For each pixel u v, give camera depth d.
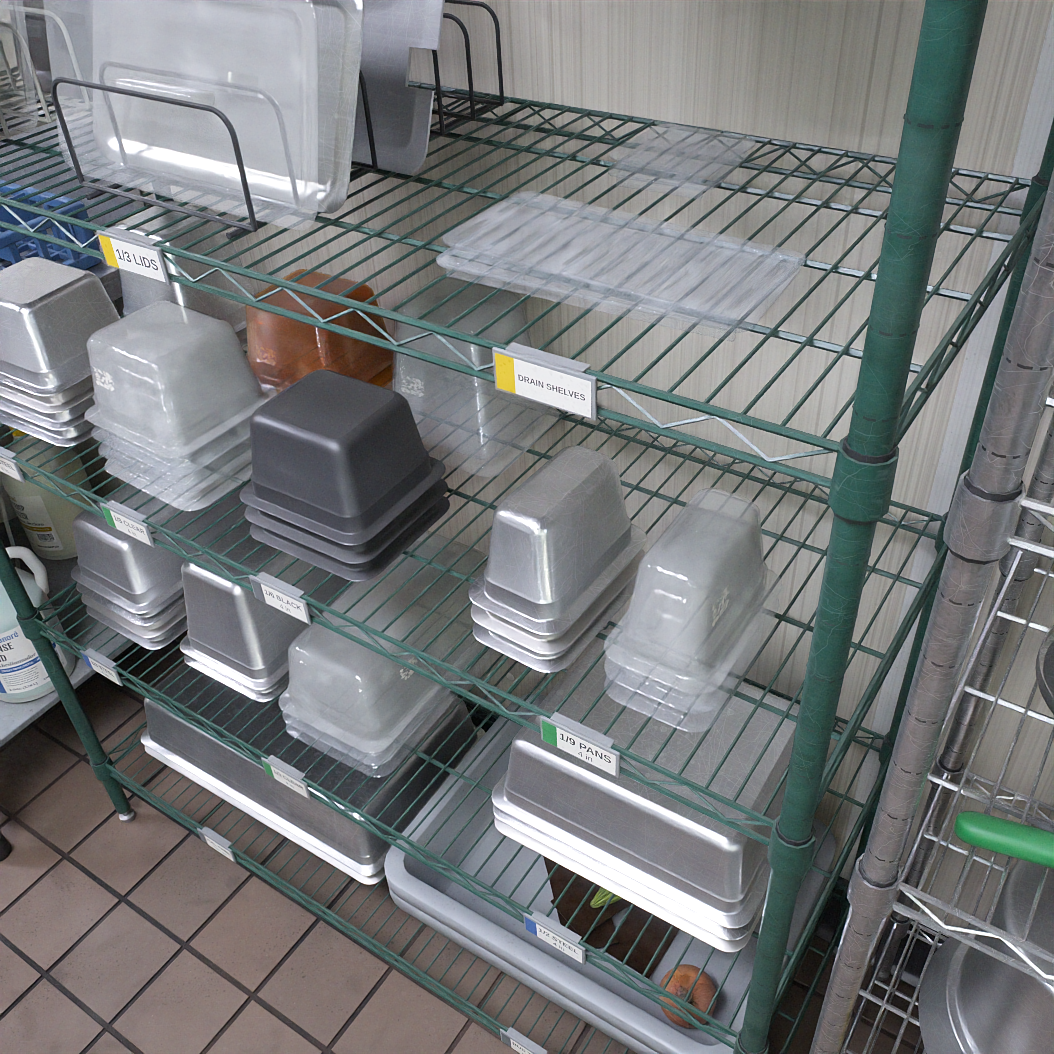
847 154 0.924
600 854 1.136
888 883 0.752
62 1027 1.591
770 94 0.971
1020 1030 0.889
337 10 0.802
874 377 0.527
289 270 1.512
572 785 1.116
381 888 1.751
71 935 1.711
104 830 1.868
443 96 1.084
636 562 1.006
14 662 1.788
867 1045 1.015
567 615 0.919
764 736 1.131
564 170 1.147
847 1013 0.881
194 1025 1.584
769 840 0.820
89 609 1.559
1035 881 0.915
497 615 0.926
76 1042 1.573
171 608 1.480
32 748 2.025
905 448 1.100
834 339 1.076
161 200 0.911
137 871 1.799
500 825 1.228
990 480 0.523
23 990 1.641
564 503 0.890
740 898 1.064
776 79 0.960
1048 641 0.933
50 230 1.743
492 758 1.570
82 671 1.904
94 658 1.482
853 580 0.613
